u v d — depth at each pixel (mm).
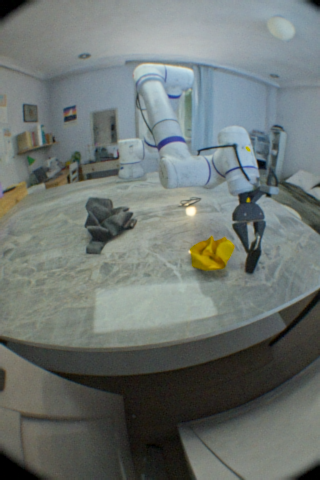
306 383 343
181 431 376
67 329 289
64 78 1668
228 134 393
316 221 1144
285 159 2647
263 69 1527
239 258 483
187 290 395
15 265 436
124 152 1050
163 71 506
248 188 391
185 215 708
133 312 343
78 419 223
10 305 303
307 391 252
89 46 989
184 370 821
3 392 81
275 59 1073
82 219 699
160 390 709
